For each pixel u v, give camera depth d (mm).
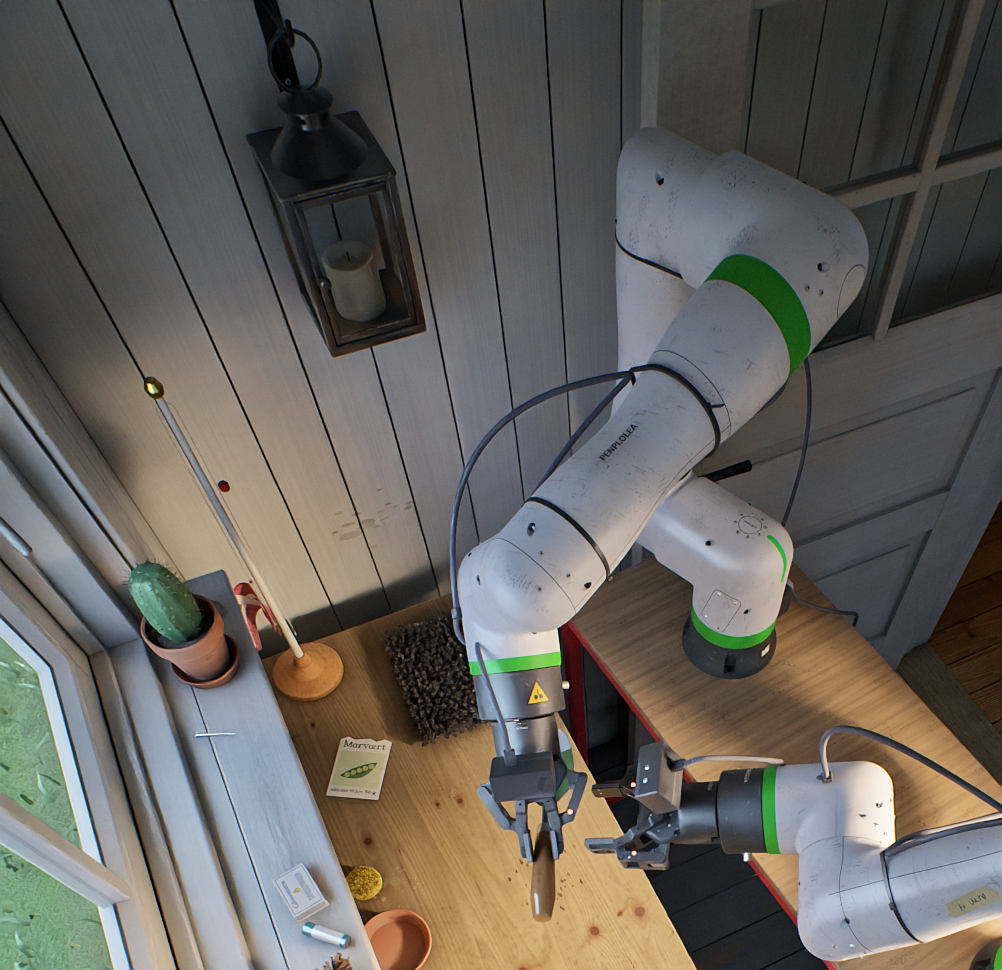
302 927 916
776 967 2127
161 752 977
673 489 1214
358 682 1393
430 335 1191
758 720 1353
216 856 941
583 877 1261
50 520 877
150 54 832
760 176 836
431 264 1113
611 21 980
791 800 947
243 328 1075
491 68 966
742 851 998
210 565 1338
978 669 2523
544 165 1075
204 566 1335
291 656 1387
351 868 1257
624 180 893
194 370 1090
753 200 831
